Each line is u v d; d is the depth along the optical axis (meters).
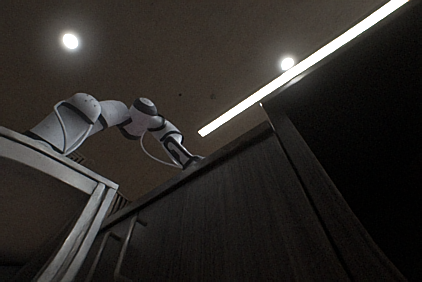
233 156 0.490
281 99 0.547
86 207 0.398
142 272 0.413
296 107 0.560
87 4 1.997
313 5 2.043
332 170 0.683
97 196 0.428
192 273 0.342
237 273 0.296
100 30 2.109
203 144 2.876
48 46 2.182
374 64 0.505
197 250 0.368
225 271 0.309
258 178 0.394
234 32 2.153
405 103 0.563
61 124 0.621
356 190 0.736
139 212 0.582
